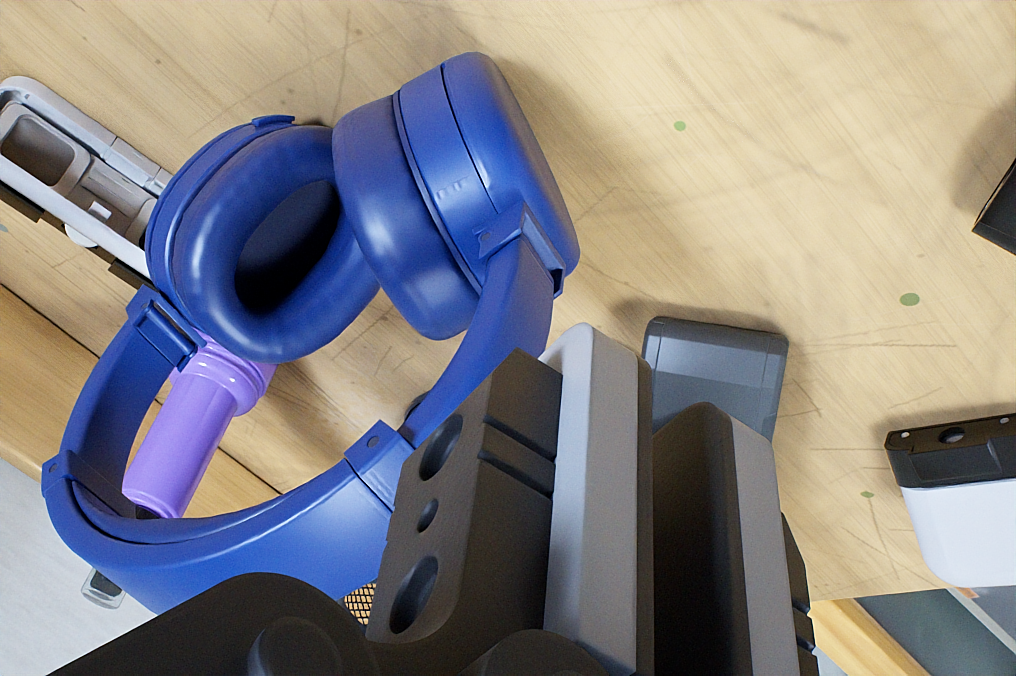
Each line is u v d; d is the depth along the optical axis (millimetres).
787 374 441
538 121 382
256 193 368
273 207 375
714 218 390
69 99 450
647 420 98
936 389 421
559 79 365
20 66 444
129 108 443
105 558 309
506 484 90
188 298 373
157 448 489
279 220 405
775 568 96
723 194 381
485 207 317
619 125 372
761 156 364
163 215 391
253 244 402
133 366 394
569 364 103
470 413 97
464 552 83
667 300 430
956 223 360
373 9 367
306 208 409
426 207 322
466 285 333
